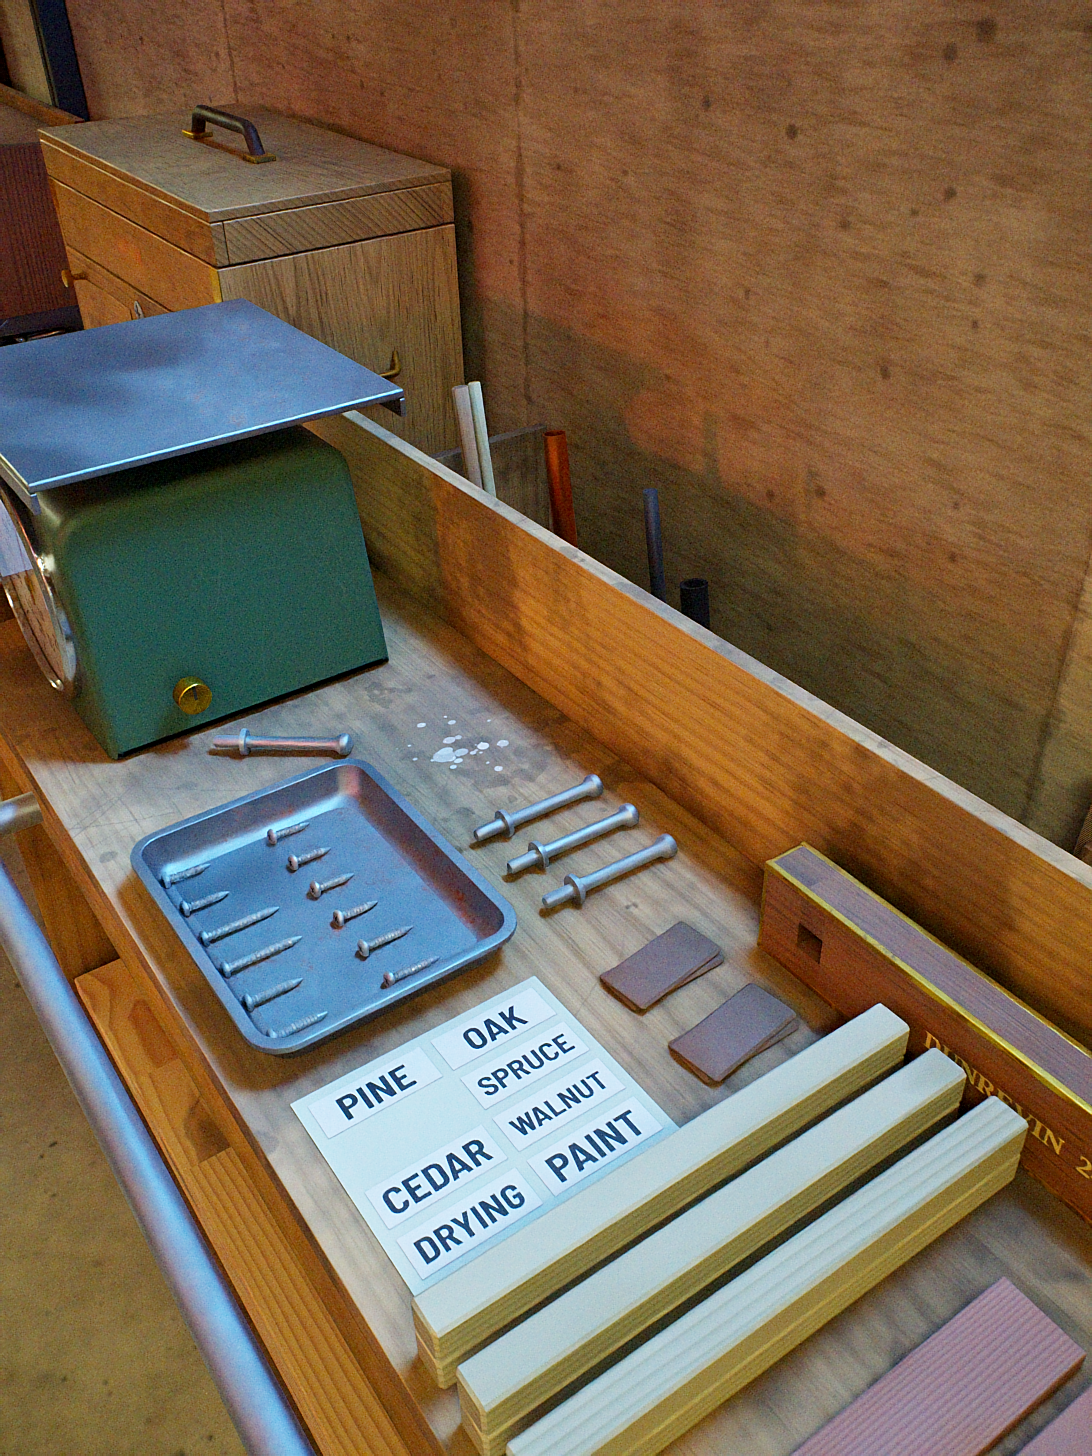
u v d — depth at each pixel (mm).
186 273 1147
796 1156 523
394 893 709
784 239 892
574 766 807
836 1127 534
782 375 939
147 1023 1120
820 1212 533
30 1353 1420
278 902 706
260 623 833
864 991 610
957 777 933
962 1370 482
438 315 1223
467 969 655
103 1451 1333
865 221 829
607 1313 470
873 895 619
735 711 692
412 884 715
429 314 1217
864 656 970
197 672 823
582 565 773
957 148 755
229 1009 614
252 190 1113
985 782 912
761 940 669
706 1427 474
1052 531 792
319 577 843
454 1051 620
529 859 719
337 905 702
